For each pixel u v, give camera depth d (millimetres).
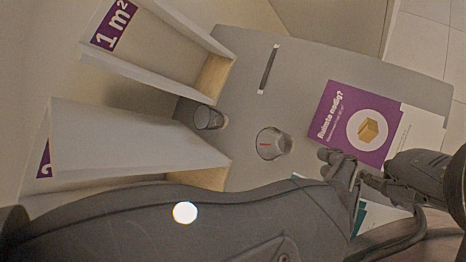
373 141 260
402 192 128
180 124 306
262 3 540
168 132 235
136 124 182
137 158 124
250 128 301
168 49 249
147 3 154
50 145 58
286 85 315
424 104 278
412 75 293
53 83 100
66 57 110
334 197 55
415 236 139
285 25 709
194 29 223
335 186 62
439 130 252
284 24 703
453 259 108
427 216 215
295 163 277
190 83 326
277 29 684
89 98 150
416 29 1178
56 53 98
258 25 568
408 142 253
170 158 170
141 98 249
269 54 338
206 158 236
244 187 273
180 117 331
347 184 70
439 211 246
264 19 585
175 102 342
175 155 185
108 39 140
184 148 221
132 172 109
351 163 95
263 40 350
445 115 269
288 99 307
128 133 149
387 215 229
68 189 104
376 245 169
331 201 52
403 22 1204
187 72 310
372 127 266
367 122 269
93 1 124
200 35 239
